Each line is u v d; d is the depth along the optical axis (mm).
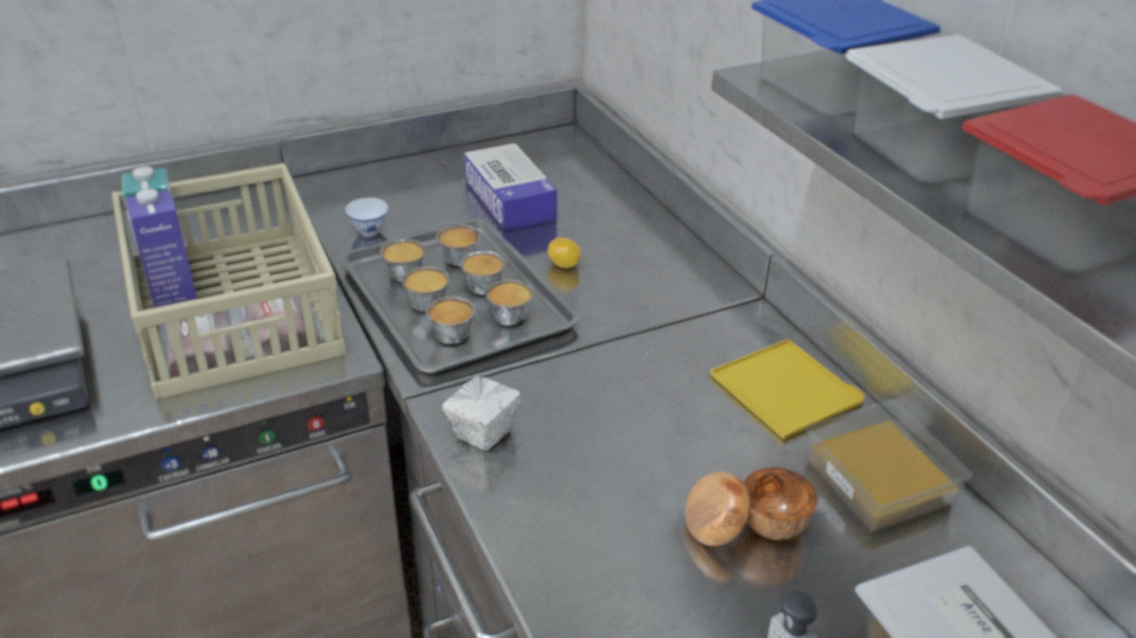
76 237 1970
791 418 1579
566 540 1379
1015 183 1189
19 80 1874
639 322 1782
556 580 1324
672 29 1978
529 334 1746
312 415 1679
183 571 1744
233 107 2075
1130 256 1065
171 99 2012
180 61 1980
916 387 1526
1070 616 1294
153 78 1976
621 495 1448
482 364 1680
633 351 1715
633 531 1394
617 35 2189
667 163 2069
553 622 1271
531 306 1812
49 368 1572
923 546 1382
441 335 1704
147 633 1786
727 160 1913
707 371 1676
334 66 2121
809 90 1392
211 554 1751
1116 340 947
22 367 1553
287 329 1623
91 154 2003
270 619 1901
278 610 1898
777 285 1799
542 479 1470
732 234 1894
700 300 1839
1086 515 1334
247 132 2117
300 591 1895
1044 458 1376
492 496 1442
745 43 1769
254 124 2114
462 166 2233
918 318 1537
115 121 1989
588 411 1591
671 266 1927
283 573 1851
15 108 1897
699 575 1335
